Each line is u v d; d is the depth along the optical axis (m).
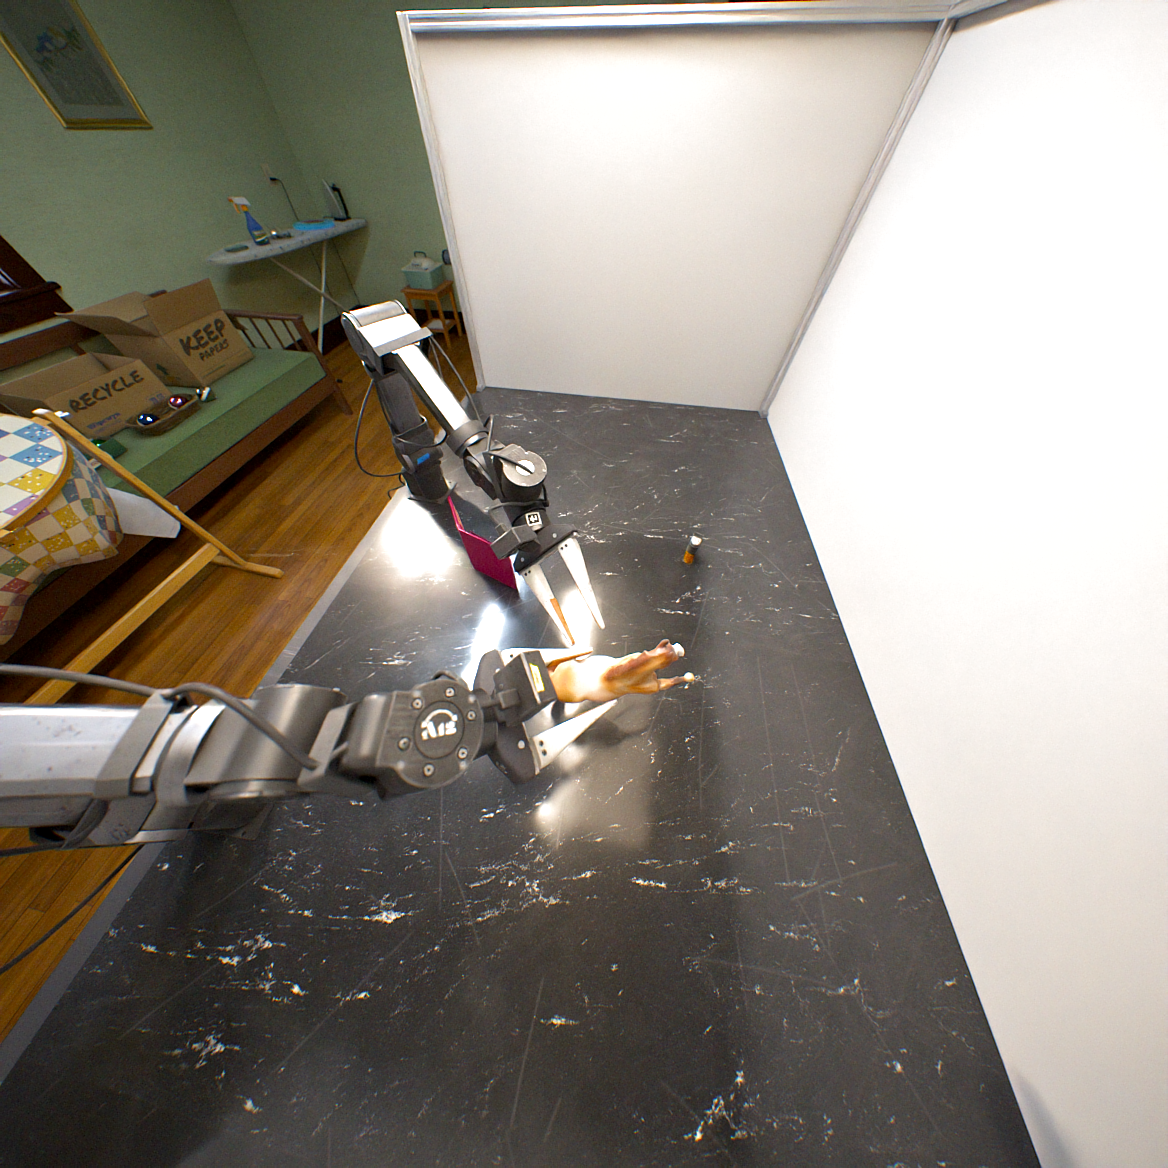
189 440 1.534
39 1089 0.328
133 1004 0.360
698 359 1.025
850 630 0.616
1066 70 0.394
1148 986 0.263
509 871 0.425
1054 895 0.319
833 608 0.660
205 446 1.596
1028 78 0.434
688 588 0.686
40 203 1.545
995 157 0.463
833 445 0.733
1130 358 0.315
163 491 1.467
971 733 0.404
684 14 0.591
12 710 0.190
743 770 0.493
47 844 0.286
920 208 0.580
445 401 0.516
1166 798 0.266
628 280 0.906
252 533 1.730
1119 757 0.291
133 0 1.736
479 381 1.182
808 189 0.731
